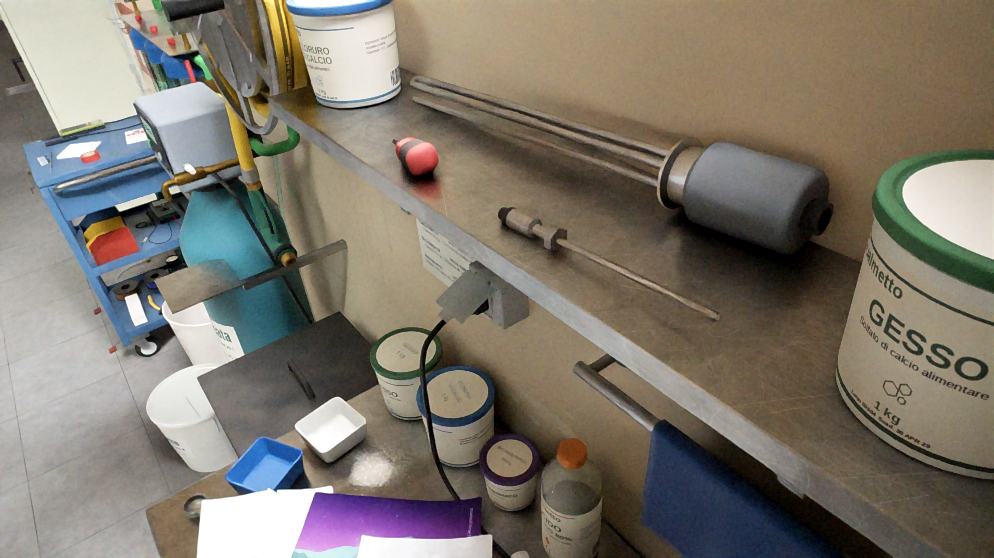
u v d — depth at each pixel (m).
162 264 3.402
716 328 0.435
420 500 1.062
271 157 1.797
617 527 0.997
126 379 2.680
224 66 1.089
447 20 0.813
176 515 1.070
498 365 1.114
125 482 2.244
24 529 2.113
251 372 1.510
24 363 2.808
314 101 0.859
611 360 0.775
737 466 0.705
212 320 1.667
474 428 1.054
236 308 1.600
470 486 1.079
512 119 0.672
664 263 0.501
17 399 2.624
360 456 1.146
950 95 0.397
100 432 2.445
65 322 3.035
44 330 2.994
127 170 2.313
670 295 0.443
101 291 2.506
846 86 0.446
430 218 0.610
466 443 1.070
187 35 1.717
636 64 0.591
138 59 2.958
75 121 3.320
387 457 1.140
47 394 2.637
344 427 1.201
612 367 0.827
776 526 0.581
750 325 0.435
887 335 0.323
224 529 1.011
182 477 2.245
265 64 0.915
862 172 0.461
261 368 1.519
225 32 1.000
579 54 0.646
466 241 0.567
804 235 0.485
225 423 1.383
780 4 0.460
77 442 2.411
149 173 2.424
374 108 0.822
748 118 0.519
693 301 0.432
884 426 0.344
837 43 0.439
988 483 0.325
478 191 0.619
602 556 0.962
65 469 2.308
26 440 2.436
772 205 0.459
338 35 0.767
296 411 1.398
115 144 2.443
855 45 0.431
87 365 2.770
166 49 1.612
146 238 2.640
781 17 0.464
